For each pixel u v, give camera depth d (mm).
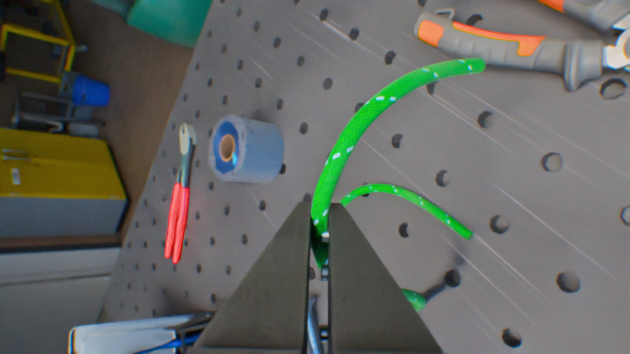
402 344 90
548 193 240
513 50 238
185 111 590
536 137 247
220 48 530
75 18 4464
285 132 421
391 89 142
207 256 517
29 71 4212
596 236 221
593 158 225
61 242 2680
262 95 455
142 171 2739
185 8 1274
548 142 242
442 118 294
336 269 115
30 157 2624
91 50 3882
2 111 3467
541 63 230
